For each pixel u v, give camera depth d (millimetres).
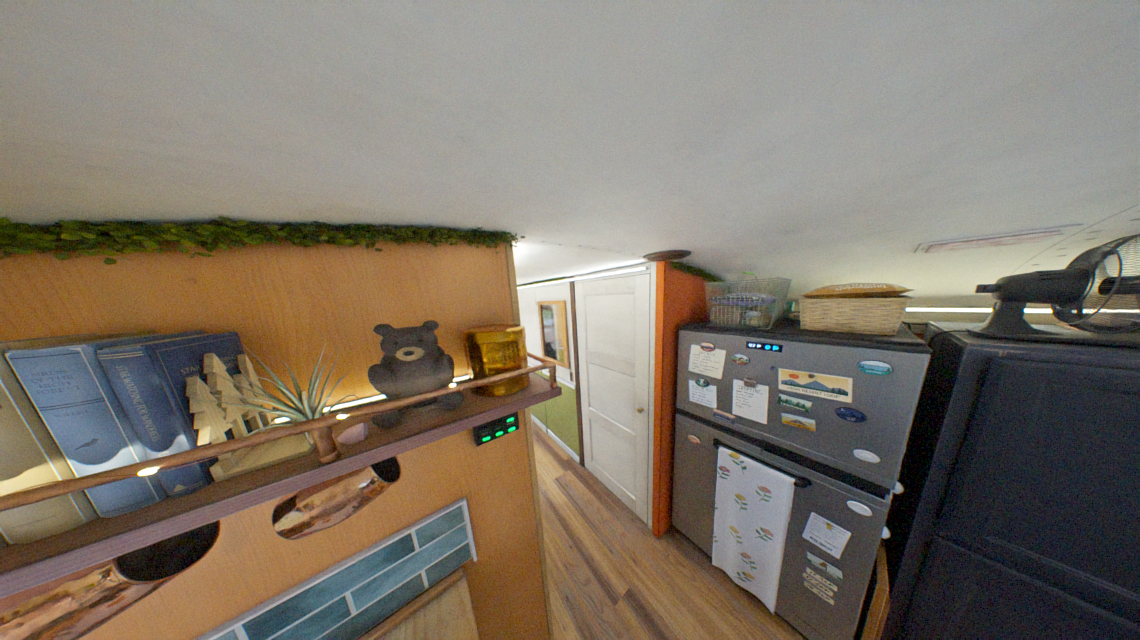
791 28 117
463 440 464
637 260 881
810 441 657
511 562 576
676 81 142
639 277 962
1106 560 433
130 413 170
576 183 266
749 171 269
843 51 132
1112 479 419
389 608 407
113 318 230
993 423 496
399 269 367
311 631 345
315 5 88
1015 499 494
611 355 1193
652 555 1044
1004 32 128
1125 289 444
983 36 129
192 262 253
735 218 443
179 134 136
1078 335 479
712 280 1072
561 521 1221
